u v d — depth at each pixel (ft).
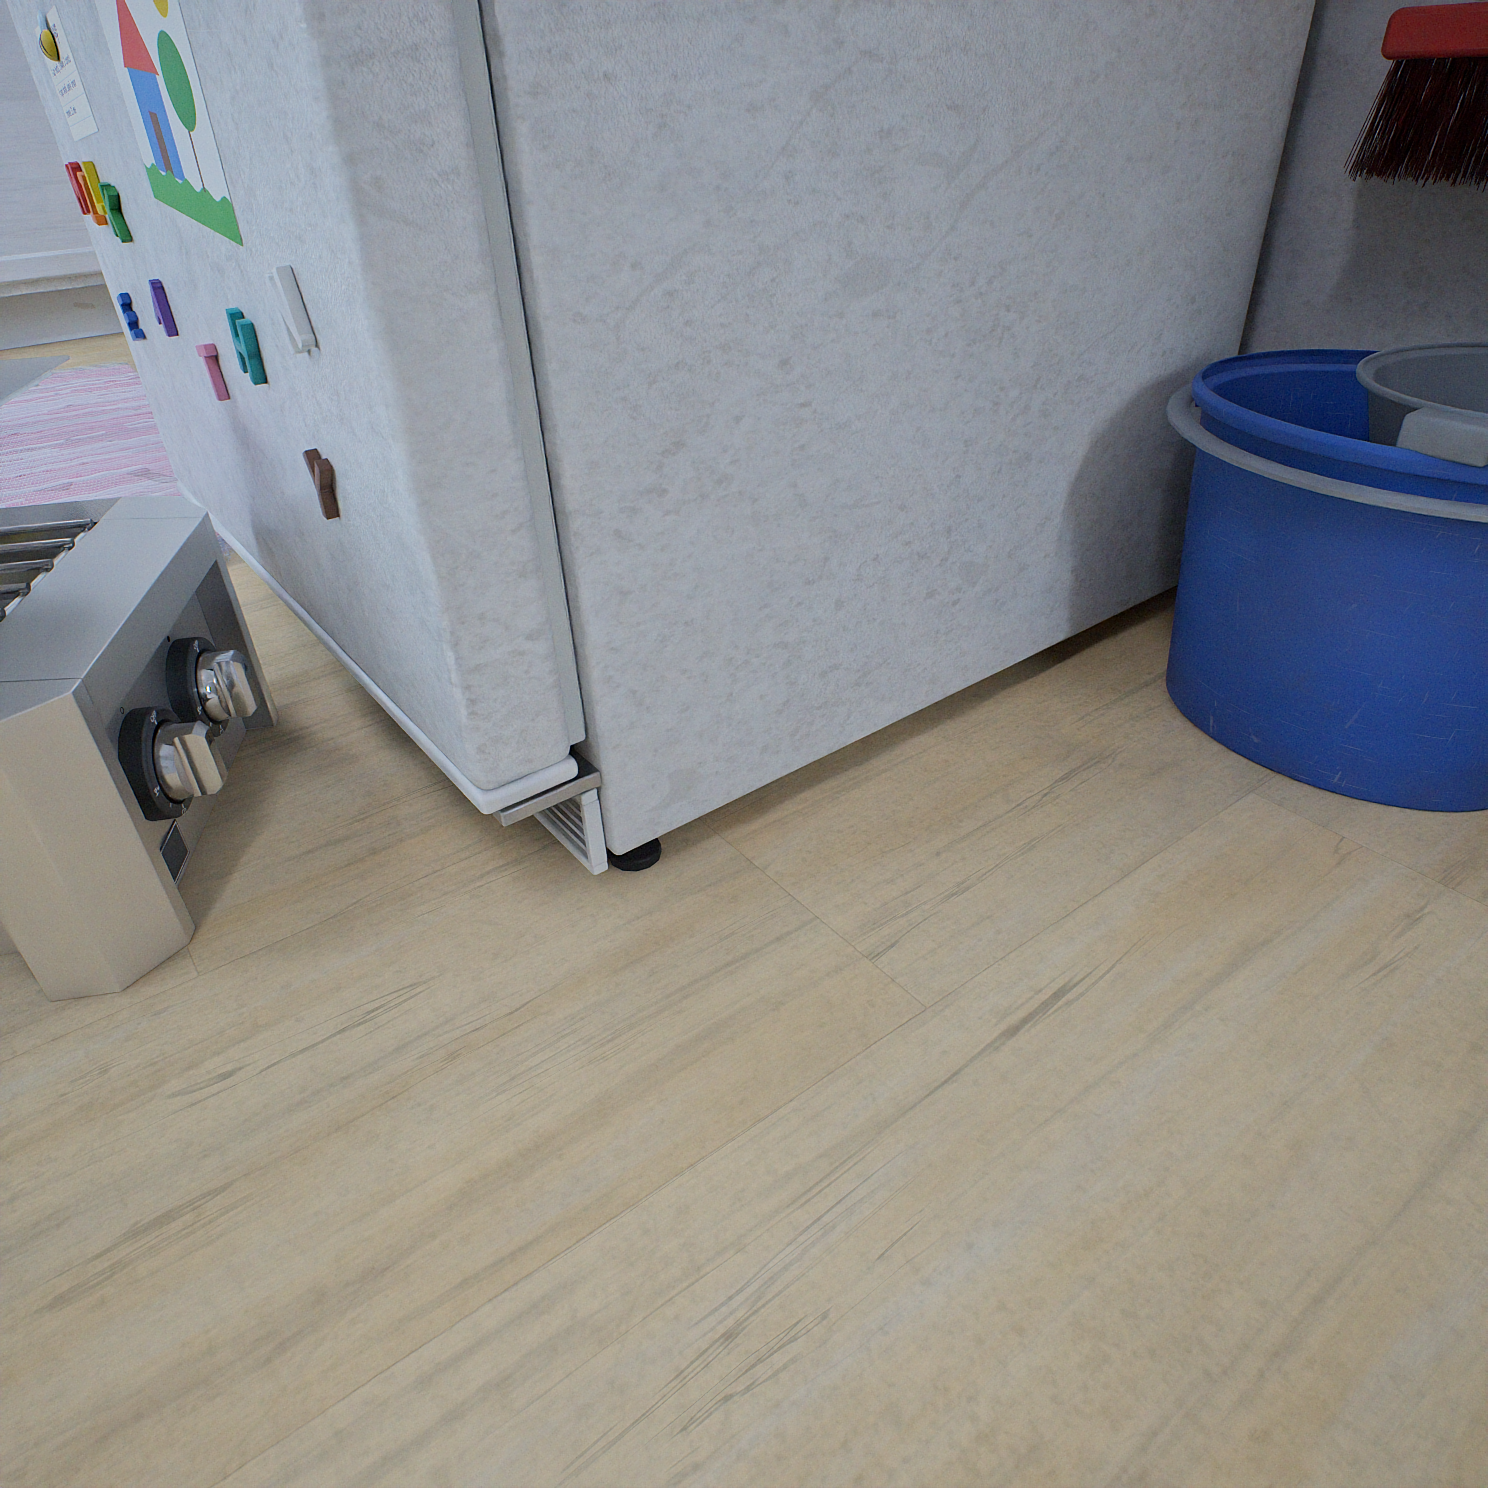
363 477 1.776
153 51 1.842
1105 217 2.306
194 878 2.386
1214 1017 1.925
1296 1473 1.306
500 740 1.904
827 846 2.391
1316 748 2.448
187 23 1.635
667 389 1.803
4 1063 1.948
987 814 2.468
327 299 1.583
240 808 2.612
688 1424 1.381
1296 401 2.736
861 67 1.766
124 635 2.083
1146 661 3.055
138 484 4.756
